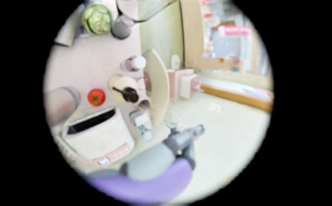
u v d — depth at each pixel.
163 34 1.155
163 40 1.196
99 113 0.194
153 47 1.098
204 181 0.130
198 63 1.112
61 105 0.060
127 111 0.292
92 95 0.155
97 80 0.188
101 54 0.175
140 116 0.294
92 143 0.129
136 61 0.144
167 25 1.152
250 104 0.428
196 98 0.766
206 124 0.408
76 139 0.099
